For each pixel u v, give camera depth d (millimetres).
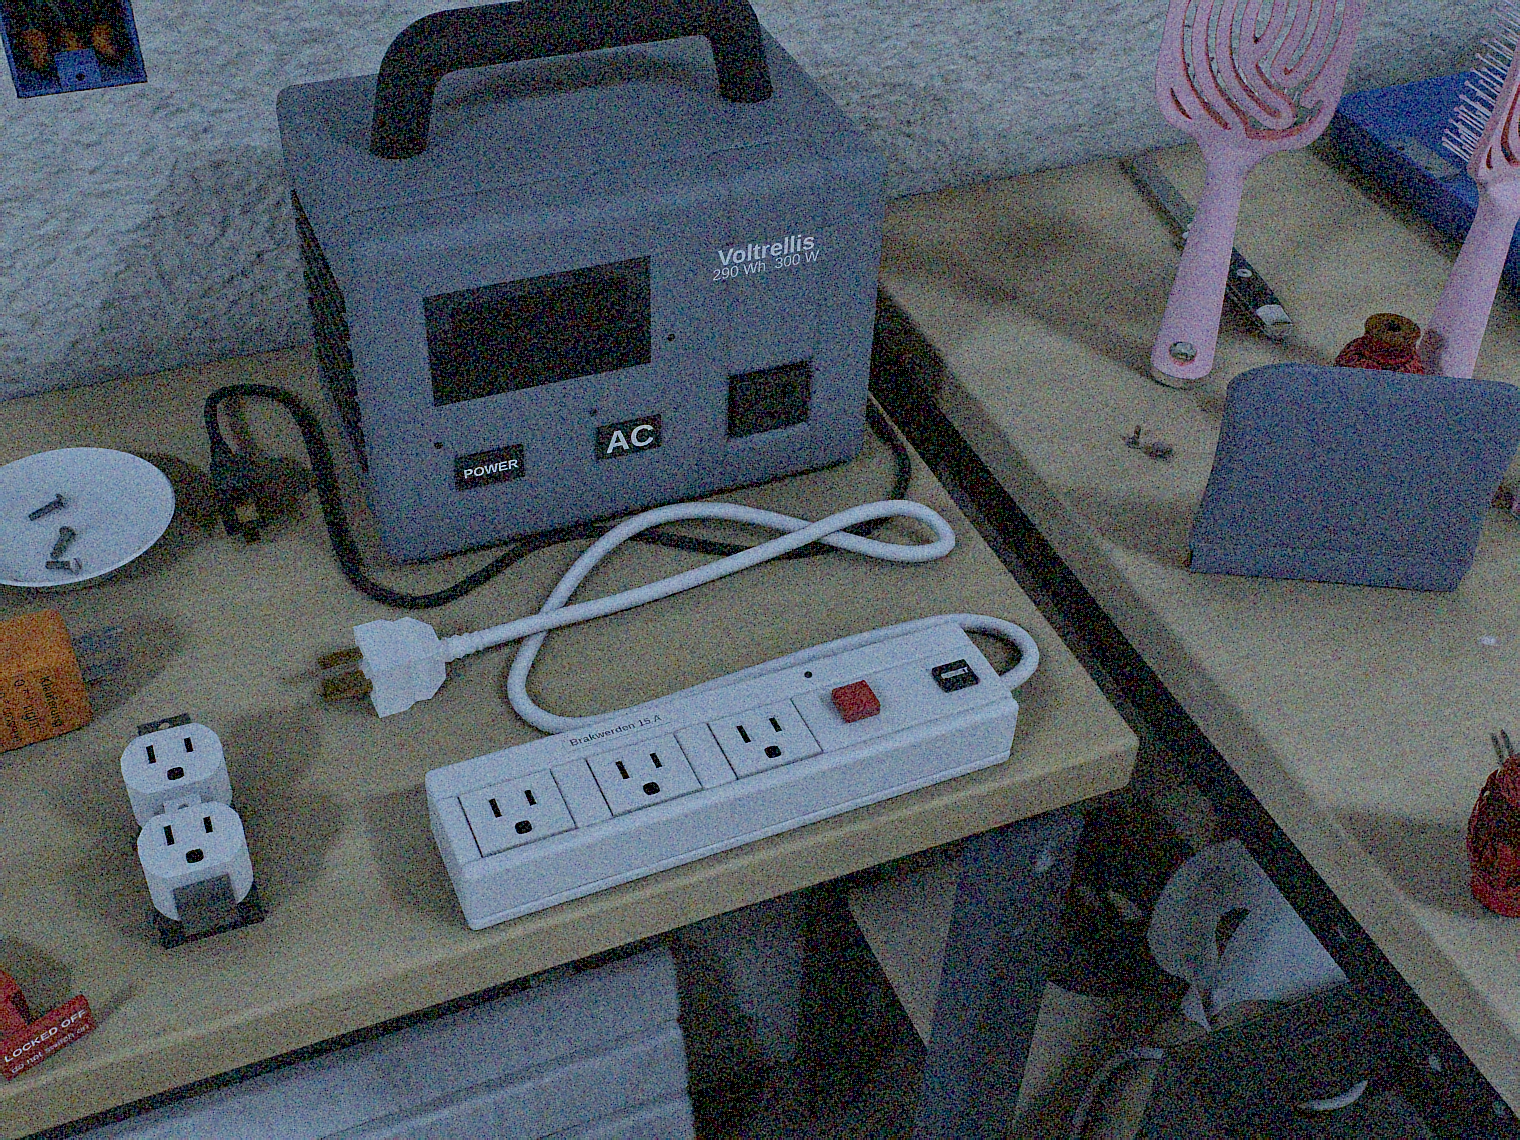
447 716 690
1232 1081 1070
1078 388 836
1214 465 705
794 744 642
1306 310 894
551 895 618
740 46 718
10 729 659
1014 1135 1123
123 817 646
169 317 839
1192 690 710
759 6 858
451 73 746
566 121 718
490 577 747
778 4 861
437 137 704
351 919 616
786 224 708
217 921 603
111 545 749
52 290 808
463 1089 1244
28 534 752
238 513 745
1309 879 719
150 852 590
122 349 840
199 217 813
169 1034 580
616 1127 1314
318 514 777
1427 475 691
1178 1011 1197
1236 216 786
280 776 664
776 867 651
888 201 959
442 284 663
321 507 780
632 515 785
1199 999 1163
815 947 1333
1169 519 766
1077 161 999
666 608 740
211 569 747
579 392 720
